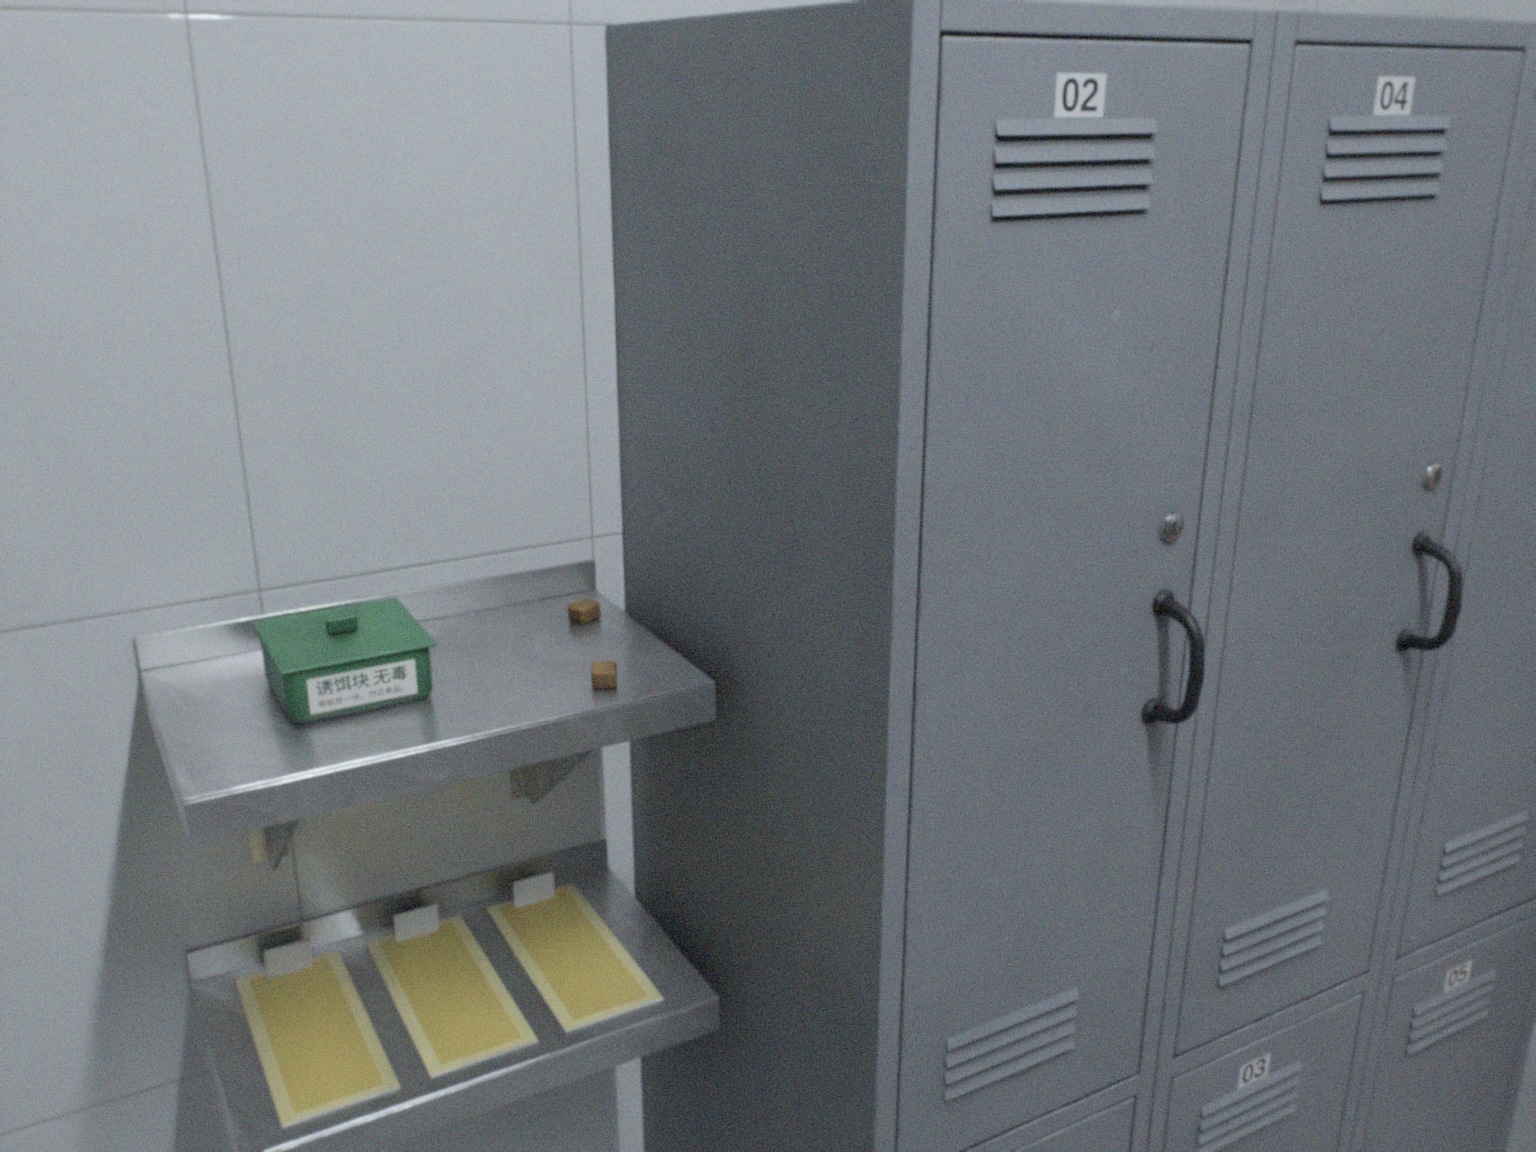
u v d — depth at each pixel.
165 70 1.009
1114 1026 1.163
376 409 1.157
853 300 0.893
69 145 0.992
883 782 0.958
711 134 1.025
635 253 1.178
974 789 0.998
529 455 1.237
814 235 0.922
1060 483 0.953
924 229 0.837
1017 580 0.959
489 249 1.165
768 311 0.993
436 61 1.100
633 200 1.164
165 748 0.990
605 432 1.268
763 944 1.176
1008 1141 1.137
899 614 0.915
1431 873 1.345
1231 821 1.161
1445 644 1.243
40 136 0.982
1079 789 1.054
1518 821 1.394
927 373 0.872
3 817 1.104
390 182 1.110
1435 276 1.087
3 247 0.990
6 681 1.075
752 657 1.106
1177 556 1.033
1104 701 1.039
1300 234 0.999
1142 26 0.874
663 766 1.310
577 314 1.221
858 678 0.965
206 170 1.041
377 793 0.984
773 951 1.160
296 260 1.091
